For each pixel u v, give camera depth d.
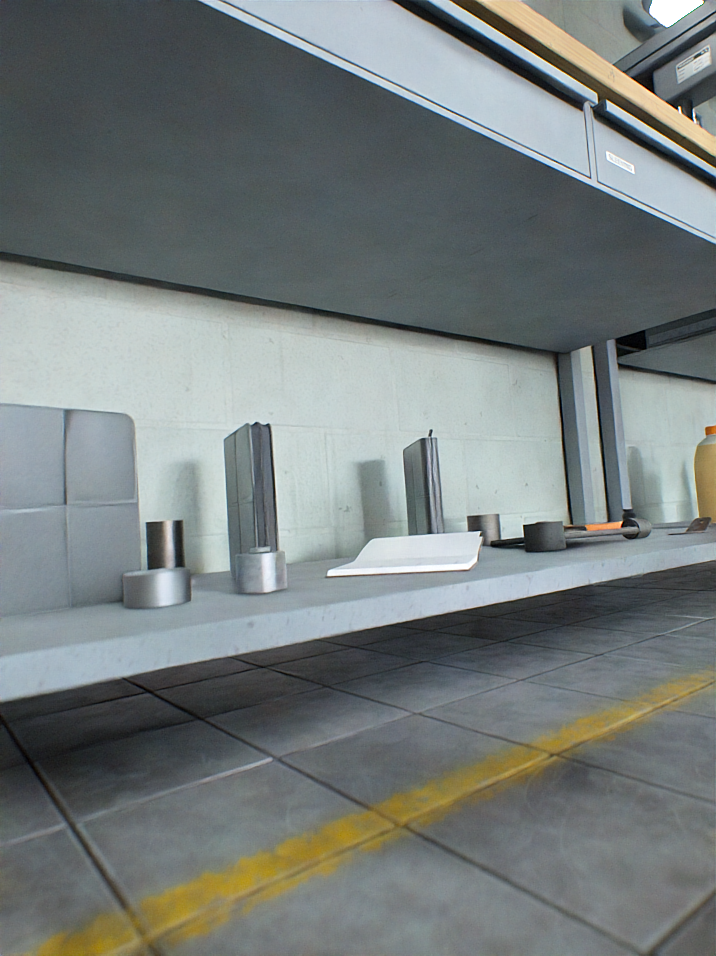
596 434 2.071
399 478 1.536
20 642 0.488
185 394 1.224
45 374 1.075
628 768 0.556
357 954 0.340
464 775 0.566
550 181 0.917
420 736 0.675
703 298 1.499
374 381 1.517
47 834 0.508
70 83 0.655
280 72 0.660
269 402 1.335
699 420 2.524
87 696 0.954
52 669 0.446
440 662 1.015
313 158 0.819
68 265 1.115
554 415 1.941
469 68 0.787
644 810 0.479
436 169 0.865
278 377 1.354
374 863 0.430
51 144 0.753
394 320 1.502
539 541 1.112
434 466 1.220
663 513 2.286
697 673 0.846
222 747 0.684
